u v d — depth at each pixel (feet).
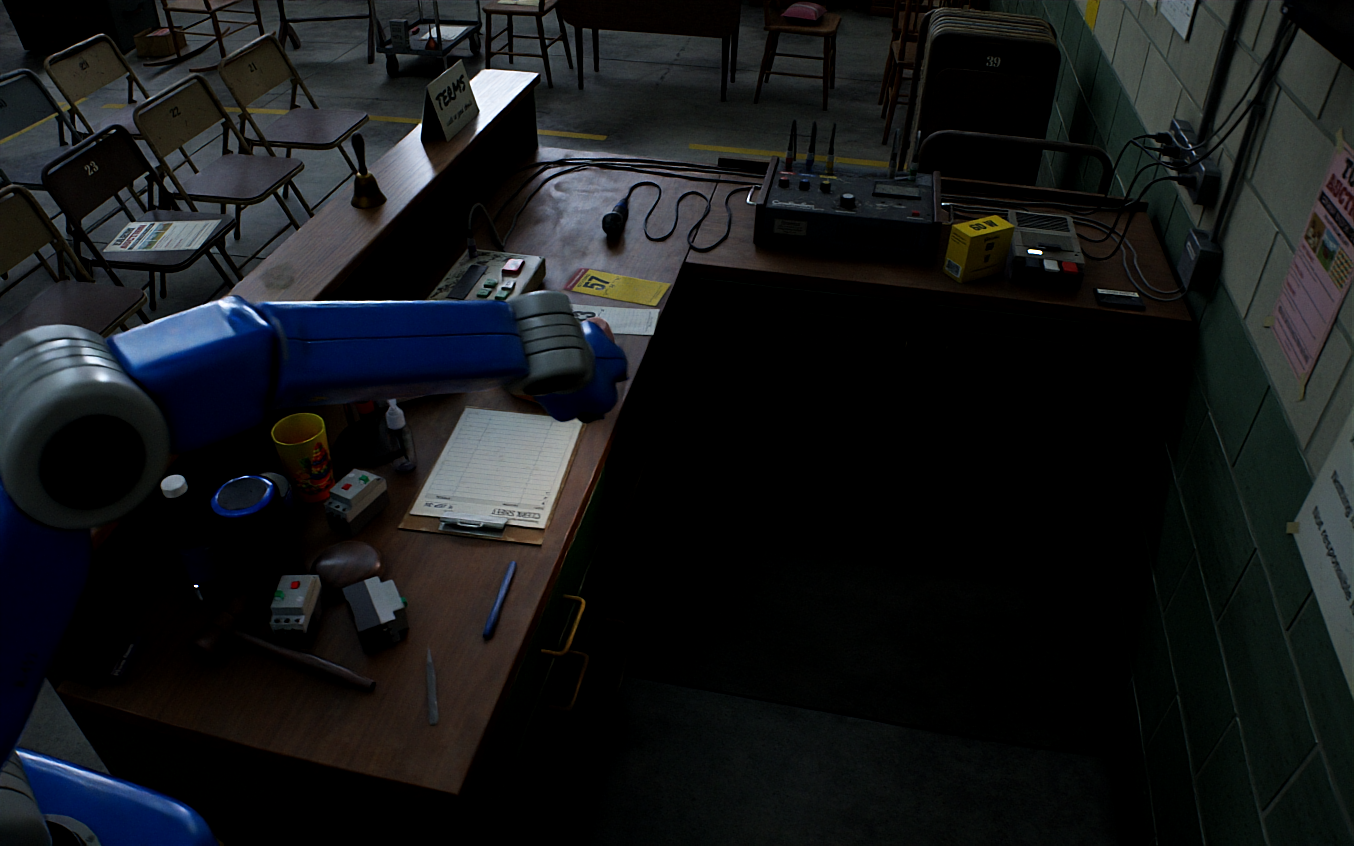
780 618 8.199
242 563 4.210
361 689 4.039
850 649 7.950
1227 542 5.624
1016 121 10.857
